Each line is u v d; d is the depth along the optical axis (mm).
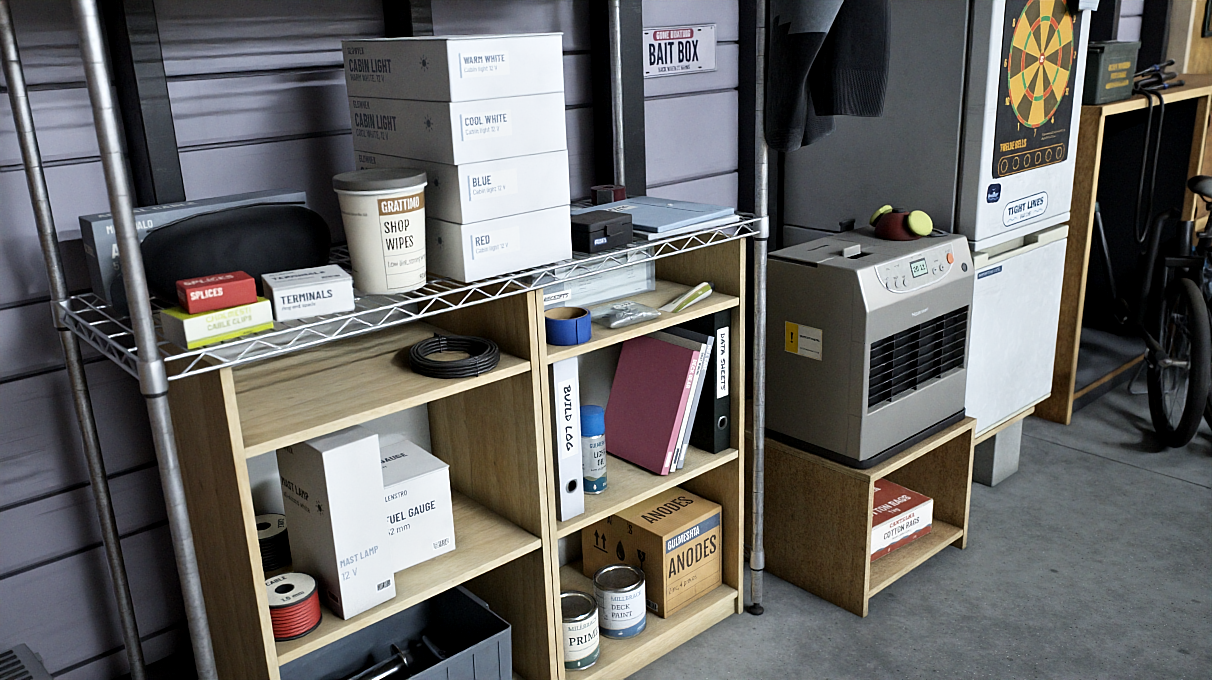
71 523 1742
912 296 2132
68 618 1772
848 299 2057
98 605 1802
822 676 2029
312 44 1854
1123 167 3685
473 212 1537
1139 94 3209
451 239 1555
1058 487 2780
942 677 2012
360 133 1699
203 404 1419
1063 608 2226
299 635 1529
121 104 1649
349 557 1551
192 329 1276
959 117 2270
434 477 1707
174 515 1301
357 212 1461
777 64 1790
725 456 2103
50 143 1601
